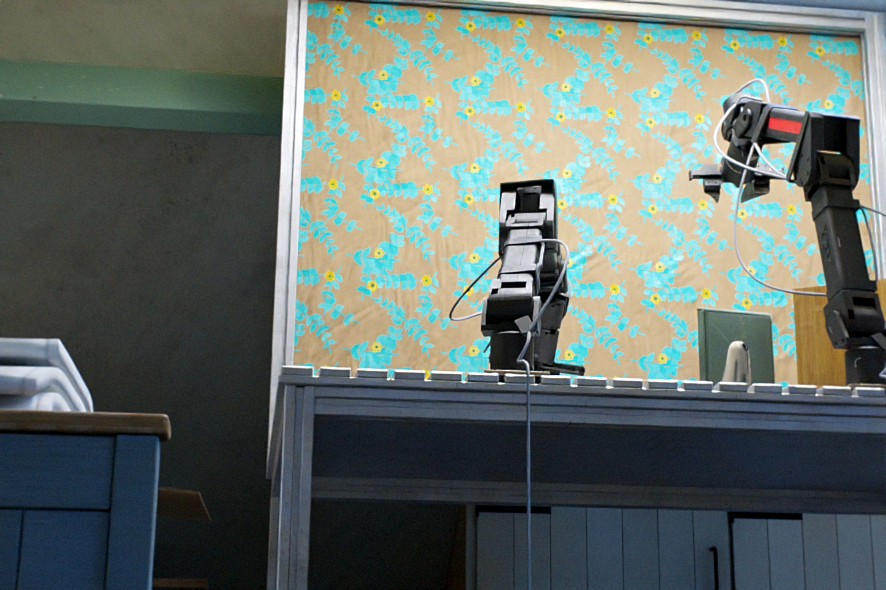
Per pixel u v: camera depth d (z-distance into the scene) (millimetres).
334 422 2298
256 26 3276
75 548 1618
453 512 4381
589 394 2095
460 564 4280
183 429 4075
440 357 2940
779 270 3096
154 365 3912
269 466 2692
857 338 2212
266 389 3999
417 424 2310
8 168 3473
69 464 1635
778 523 4221
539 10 3161
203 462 4165
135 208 3575
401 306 2956
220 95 3285
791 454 2547
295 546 1995
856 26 3234
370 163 3027
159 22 3252
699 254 3079
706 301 3053
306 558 1984
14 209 3551
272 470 2734
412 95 3081
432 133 3065
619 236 3064
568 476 2783
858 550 4233
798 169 2387
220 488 4240
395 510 4357
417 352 2935
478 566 4069
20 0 3193
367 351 2921
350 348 2918
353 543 4439
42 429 1629
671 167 3123
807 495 2922
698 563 4158
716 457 2579
